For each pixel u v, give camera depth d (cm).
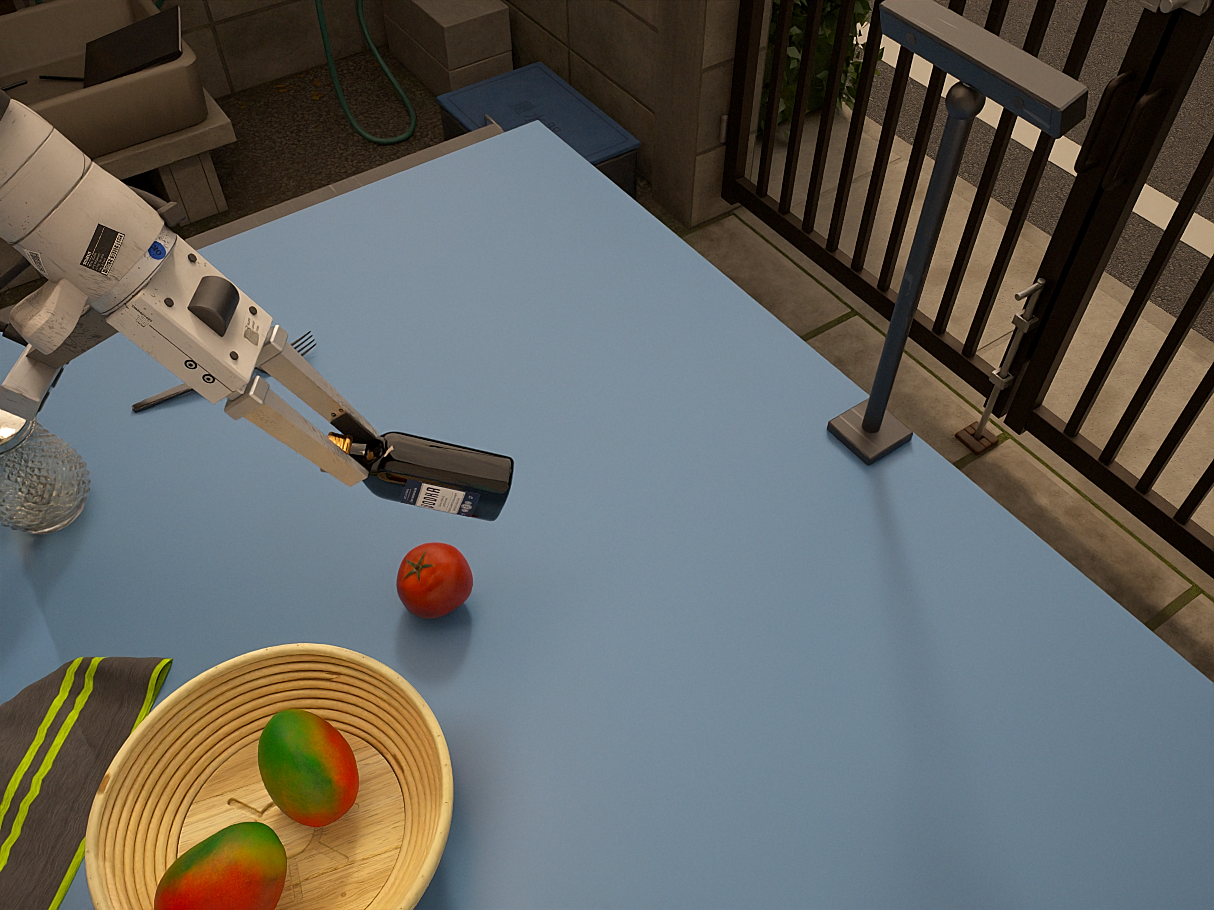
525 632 86.8
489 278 116.7
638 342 109.8
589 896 72.9
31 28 232.2
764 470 98.2
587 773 78.8
